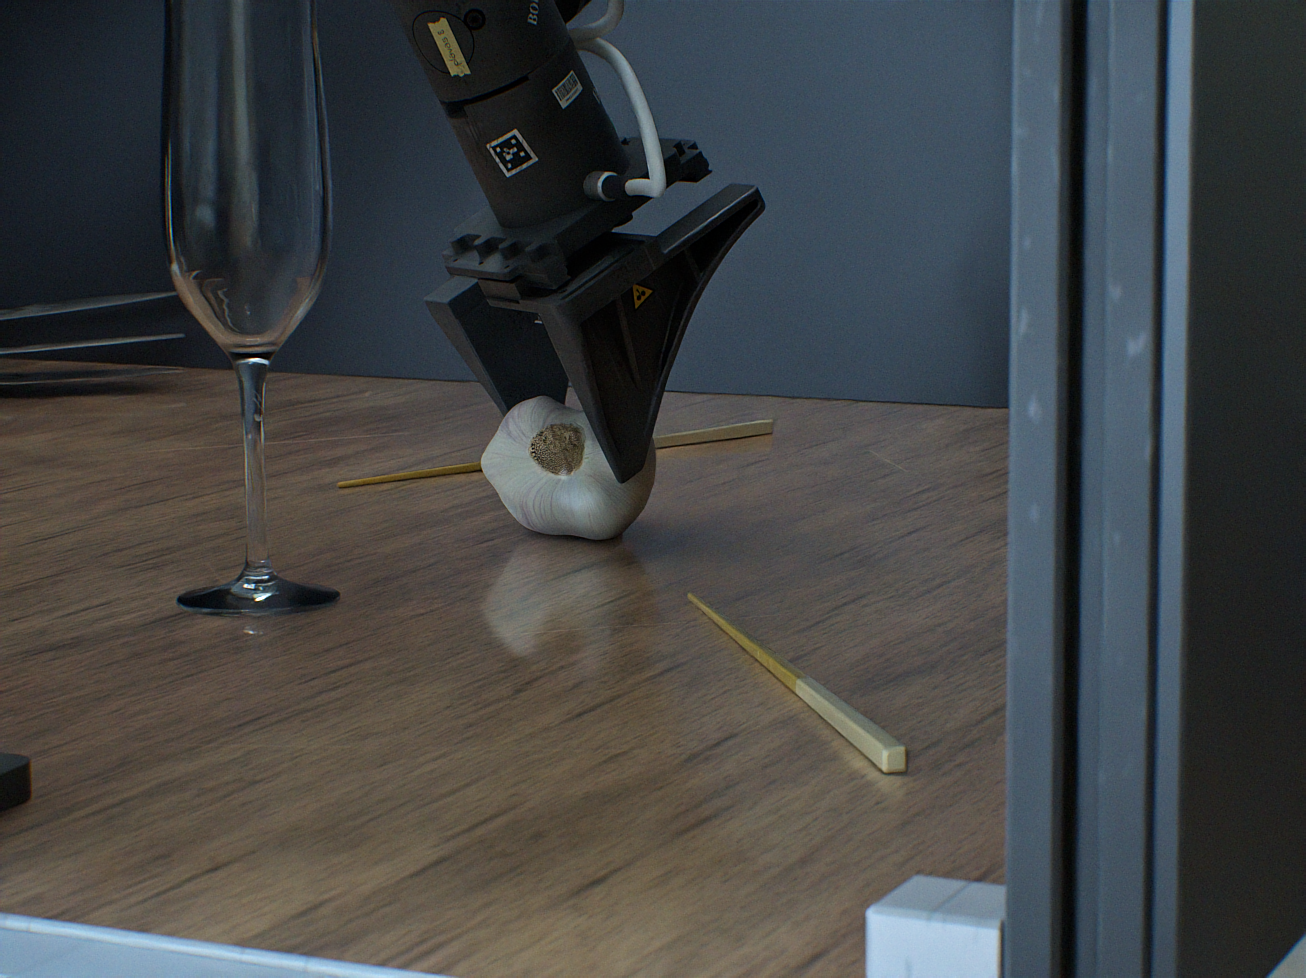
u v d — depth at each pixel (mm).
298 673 974
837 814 796
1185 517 578
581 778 836
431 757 861
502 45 1150
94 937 704
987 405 1615
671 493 1334
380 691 946
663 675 966
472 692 944
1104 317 581
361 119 1755
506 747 872
